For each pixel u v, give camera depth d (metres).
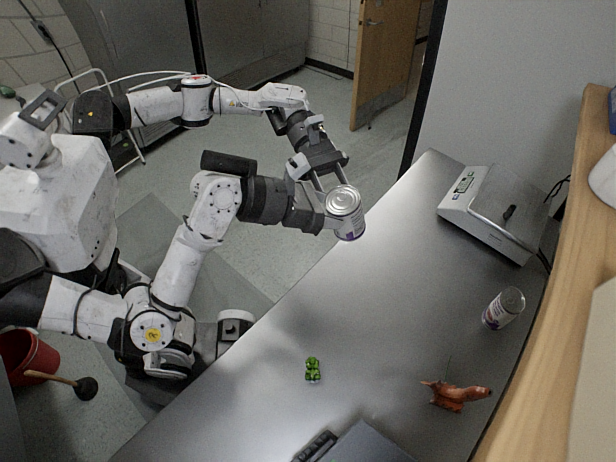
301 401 0.644
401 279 0.847
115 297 0.483
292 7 2.821
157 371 1.172
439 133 1.312
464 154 1.286
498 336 0.728
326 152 0.731
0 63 1.839
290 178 0.556
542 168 1.053
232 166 0.527
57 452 1.167
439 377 0.671
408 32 2.551
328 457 0.423
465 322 0.760
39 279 0.370
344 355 0.716
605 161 0.312
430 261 0.884
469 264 0.875
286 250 2.001
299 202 0.597
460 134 1.242
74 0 1.633
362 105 2.675
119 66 1.876
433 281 0.842
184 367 1.206
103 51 1.814
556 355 0.203
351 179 2.417
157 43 2.014
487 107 1.081
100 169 0.522
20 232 0.382
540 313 0.242
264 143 2.697
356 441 0.441
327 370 0.692
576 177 0.349
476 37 0.935
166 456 0.535
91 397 1.310
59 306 0.377
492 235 0.867
